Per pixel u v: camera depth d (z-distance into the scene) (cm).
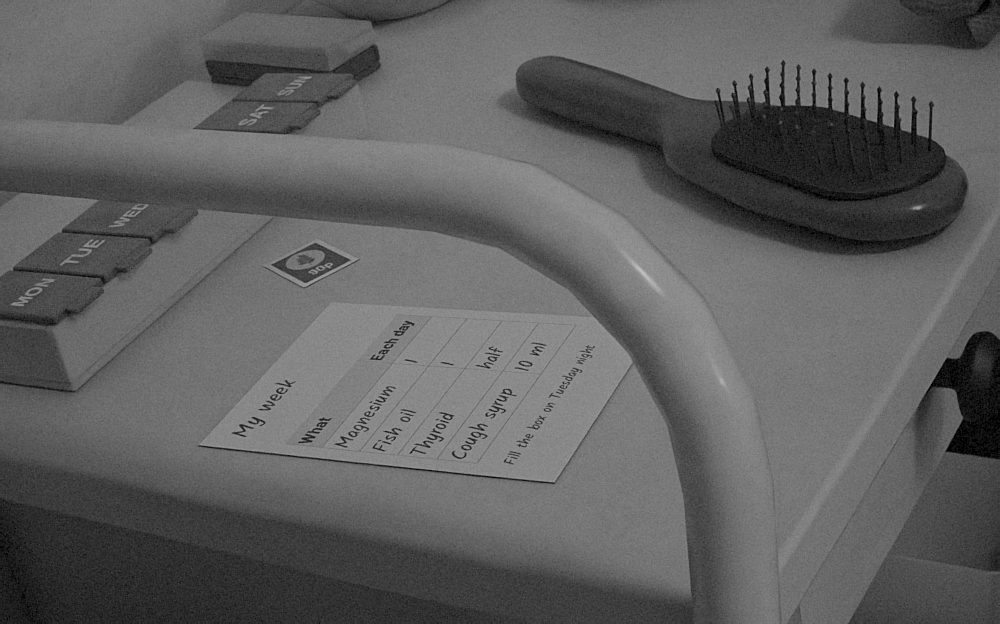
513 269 63.4
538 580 48.2
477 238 42.4
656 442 52.3
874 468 51.8
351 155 43.7
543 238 41.1
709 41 78.7
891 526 66.3
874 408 51.7
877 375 53.0
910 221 58.4
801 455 50.3
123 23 86.7
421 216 42.7
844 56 74.5
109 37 86.0
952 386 65.5
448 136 75.0
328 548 52.3
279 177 44.7
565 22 84.2
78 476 57.2
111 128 48.5
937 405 68.9
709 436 40.8
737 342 56.2
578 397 55.1
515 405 55.4
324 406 57.6
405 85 81.1
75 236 66.0
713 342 40.8
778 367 54.5
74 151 48.5
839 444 50.4
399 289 63.8
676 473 50.7
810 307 57.2
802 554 47.5
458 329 60.3
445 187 42.1
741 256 61.1
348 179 43.6
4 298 62.5
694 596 43.1
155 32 88.7
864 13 78.3
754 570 42.0
